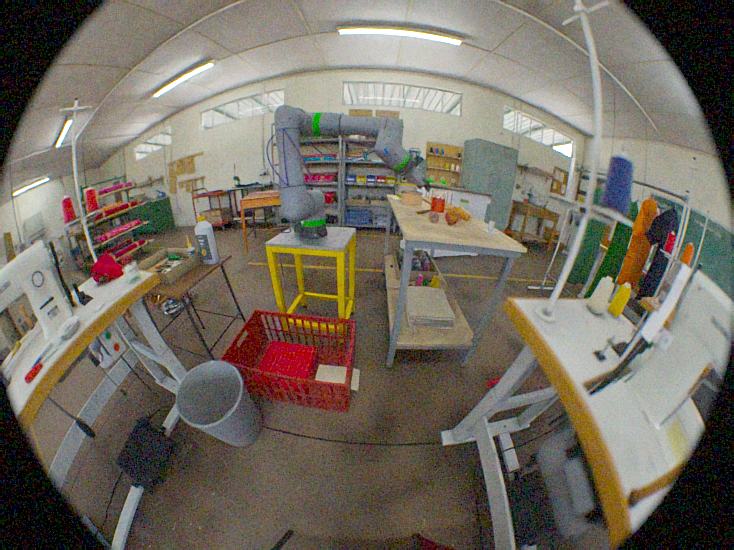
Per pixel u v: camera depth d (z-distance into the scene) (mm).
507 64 1436
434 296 1241
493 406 475
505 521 189
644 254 579
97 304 278
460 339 1000
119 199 3596
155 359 563
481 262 2486
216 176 3462
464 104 2608
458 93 2551
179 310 1314
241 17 788
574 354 249
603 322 310
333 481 540
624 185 132
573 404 177
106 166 2917
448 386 962
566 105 1659
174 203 3743
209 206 3795
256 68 2015
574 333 298
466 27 1009
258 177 3494
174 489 298
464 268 2294
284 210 806
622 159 120
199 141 3047
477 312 1546
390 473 577
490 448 411
